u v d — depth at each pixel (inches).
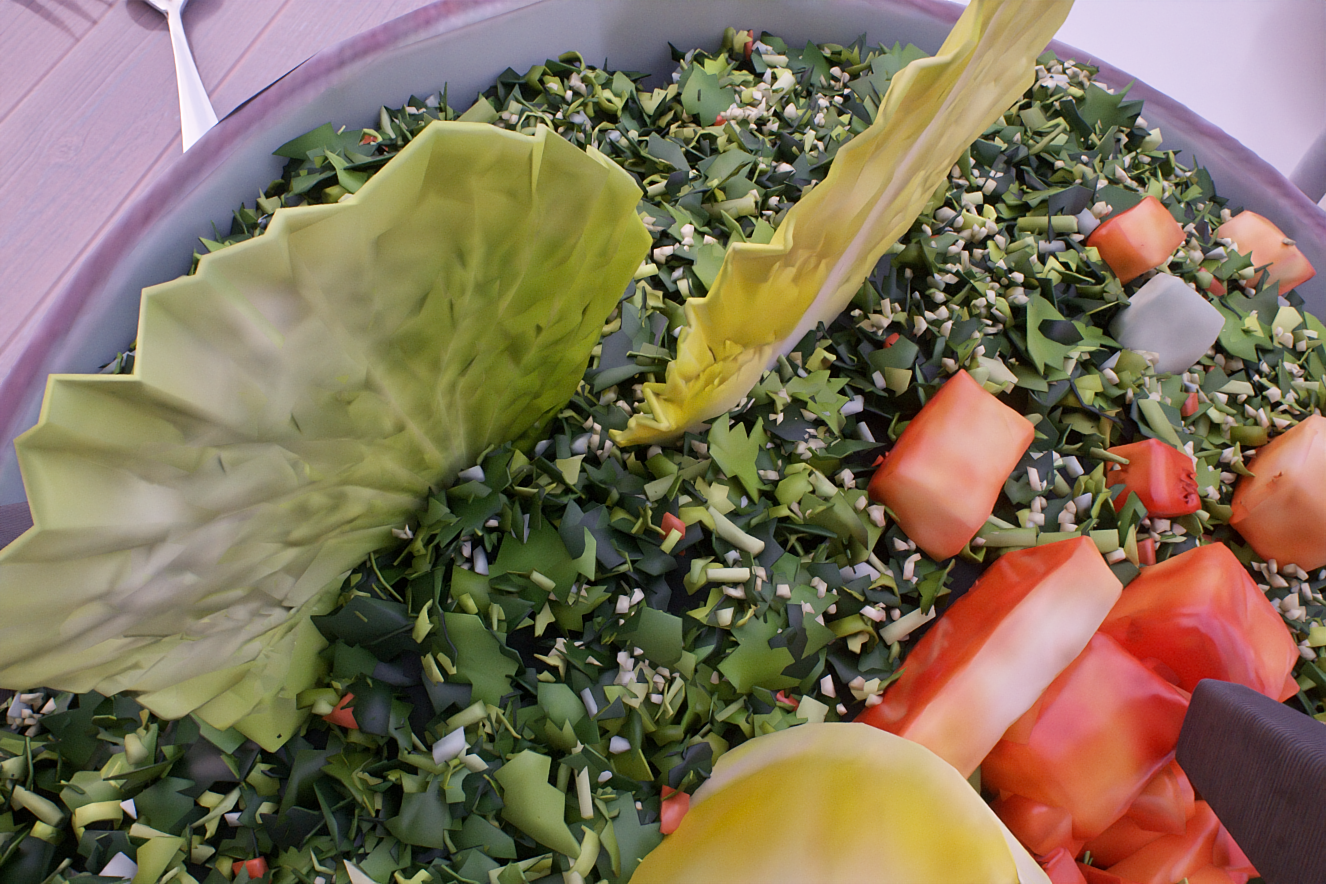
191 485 2.89
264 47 12.81
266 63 12.66
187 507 2.92
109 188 11.61
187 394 2.59
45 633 2.75
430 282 3.05
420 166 2.61
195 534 3.05
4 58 12.70
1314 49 12.92
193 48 12.80
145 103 12.30
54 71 12.58
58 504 2.48
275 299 2.69
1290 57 12.85
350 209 2.63
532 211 3.07
